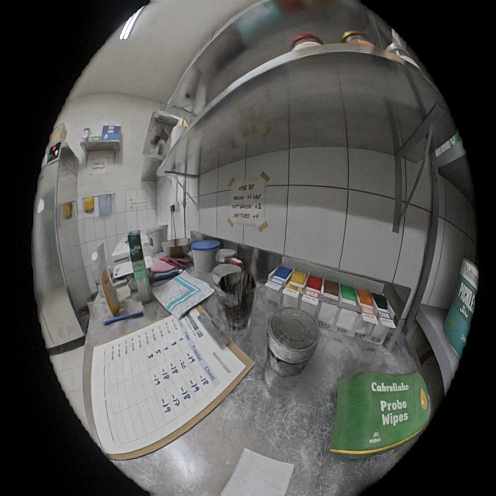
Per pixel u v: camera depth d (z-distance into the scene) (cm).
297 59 7.4
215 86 35.7
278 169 38.6
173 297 28.5
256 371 16.4
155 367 12.3
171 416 7.1
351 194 26.5
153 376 10.8
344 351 17.5
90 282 70.4
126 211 121.1
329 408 9.3
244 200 49.3
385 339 15.7
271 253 42.9
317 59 6.5
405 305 16.5
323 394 11.5
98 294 18.7
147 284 25.7
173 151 32.2
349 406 7.1
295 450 5.4
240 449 5.9
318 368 15.8
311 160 31.6
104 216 88.9
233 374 15.3
